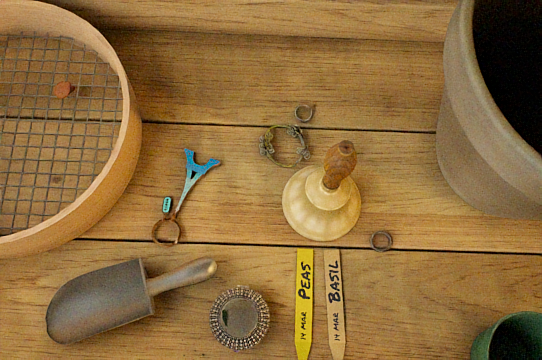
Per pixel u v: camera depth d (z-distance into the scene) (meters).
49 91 0.587
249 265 0.532
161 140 0.572
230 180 0.560
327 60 0.609
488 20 0.480
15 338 0.504
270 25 0.597
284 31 0.607
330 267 0.531
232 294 0.499
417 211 0.554
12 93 0.586
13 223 0.527
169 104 0.586
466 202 0.555
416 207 0.556
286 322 0.515
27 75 0.580
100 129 0.575
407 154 0.574
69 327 0.502
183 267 0.502
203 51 0.609
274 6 0.564
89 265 0.528
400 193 0.560
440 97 0.597
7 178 0.542
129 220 0.543
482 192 0.476
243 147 0.572
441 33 0.602
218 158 0.567
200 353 0.504
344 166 0.415
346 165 0.414
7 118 0.577
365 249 0.543
